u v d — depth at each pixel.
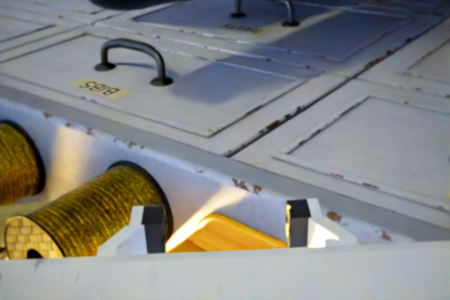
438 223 0.414
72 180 0.574
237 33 0.813
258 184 0.436
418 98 0.600
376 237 0.383
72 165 0.564
